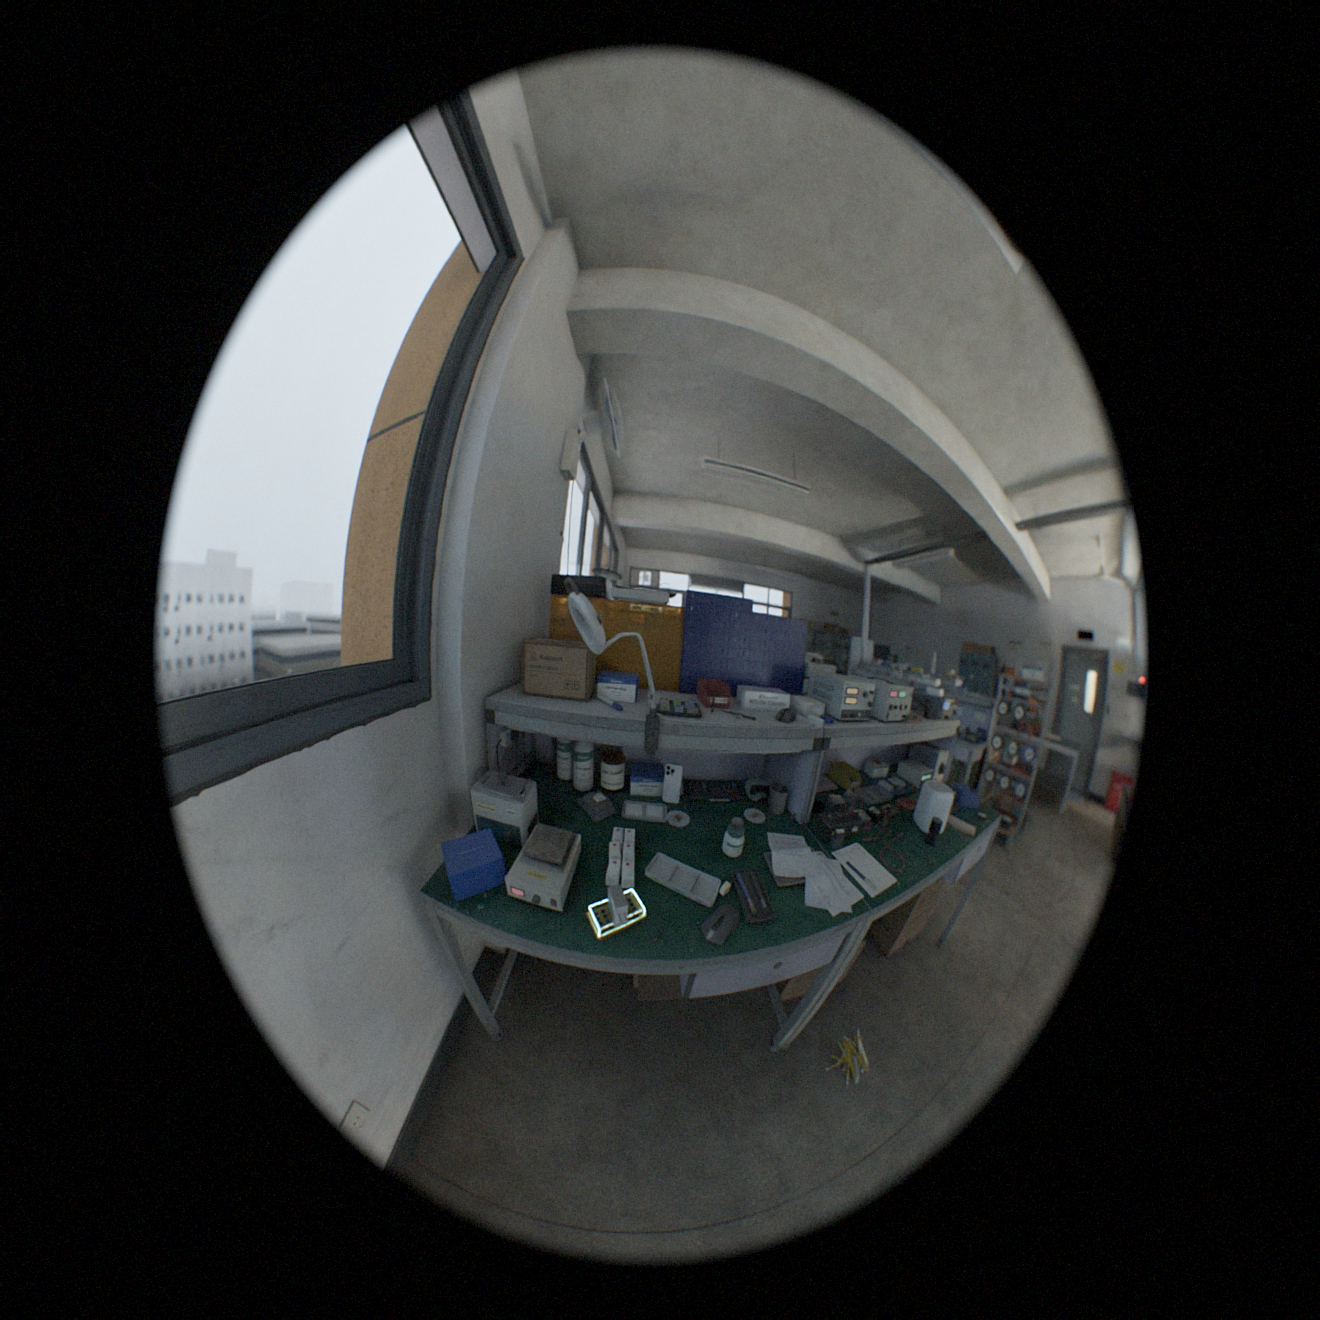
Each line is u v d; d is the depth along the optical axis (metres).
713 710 0.957
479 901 0.430
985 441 0.753
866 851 0.620
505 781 0.680
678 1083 0.415
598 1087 0.384
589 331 0.974
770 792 0.932
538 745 1.139
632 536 5.849
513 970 0.751
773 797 0.912
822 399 1.142
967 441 0.906
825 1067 0.338
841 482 2.417
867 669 3.735
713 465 2.197
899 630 5.519
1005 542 1.135
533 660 0.864
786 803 0.948
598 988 0.778
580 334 0.987
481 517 0.676
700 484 3.334
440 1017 0.355
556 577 1.153
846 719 0.869
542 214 0.419
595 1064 0.465
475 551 0.675
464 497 0.615
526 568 1.058
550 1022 0.585
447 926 0.410
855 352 0.867
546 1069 0.404
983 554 2.030
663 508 3.796
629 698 0.952
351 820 0.298
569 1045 0.515
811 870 0.594
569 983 0.773
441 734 0.666
